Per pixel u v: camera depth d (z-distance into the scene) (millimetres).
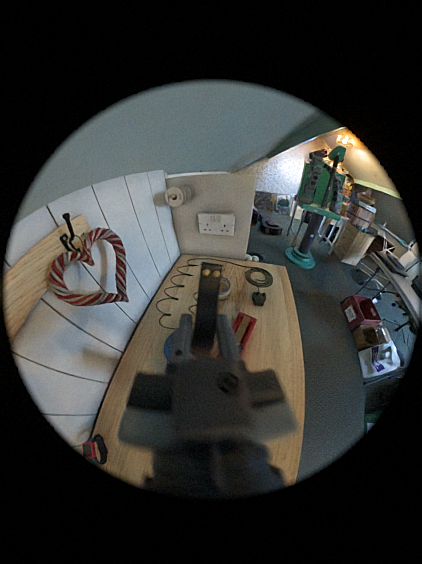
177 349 80
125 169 212
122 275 231
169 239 542
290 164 2532
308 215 2874
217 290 120
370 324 857
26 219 73
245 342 321
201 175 375
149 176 319
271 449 166
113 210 244
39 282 110
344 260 1792
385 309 1077
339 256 1897
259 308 432
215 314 113
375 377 613
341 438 398
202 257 641
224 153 622
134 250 352
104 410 217
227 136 364
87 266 214
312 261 1743
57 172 75
